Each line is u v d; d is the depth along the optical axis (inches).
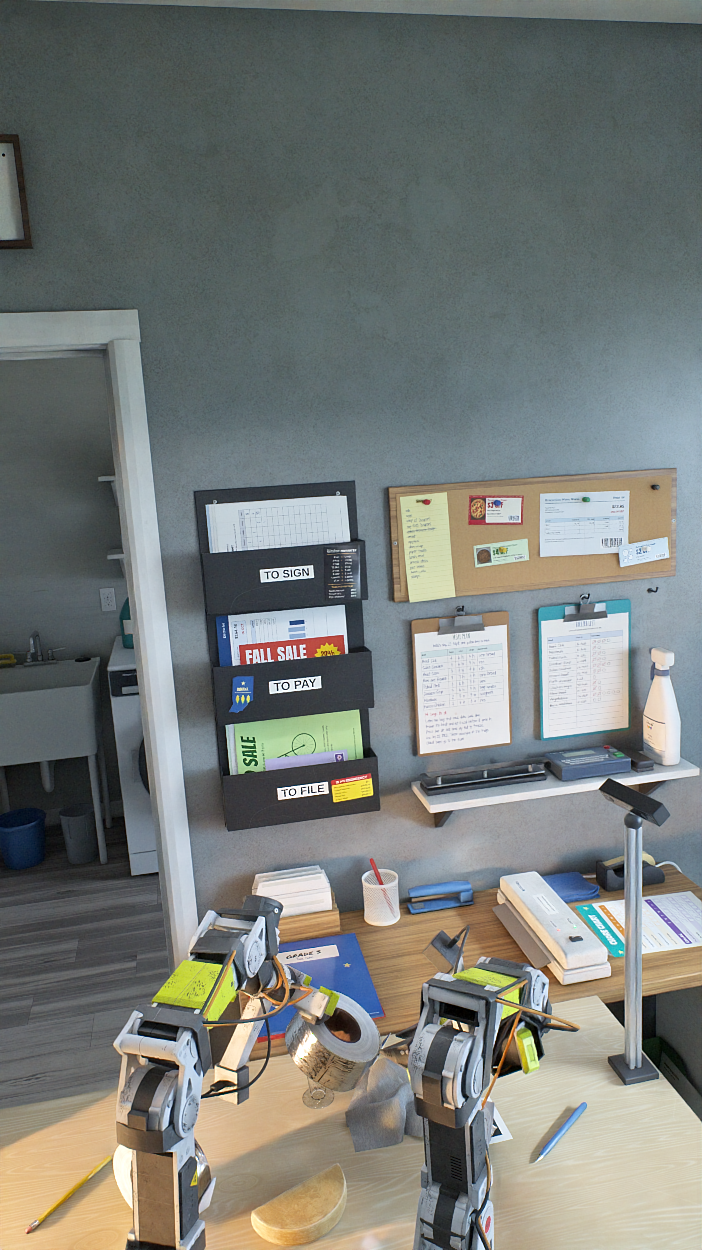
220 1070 45.73
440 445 76.00
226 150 68.48
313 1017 48.47
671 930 74.93
